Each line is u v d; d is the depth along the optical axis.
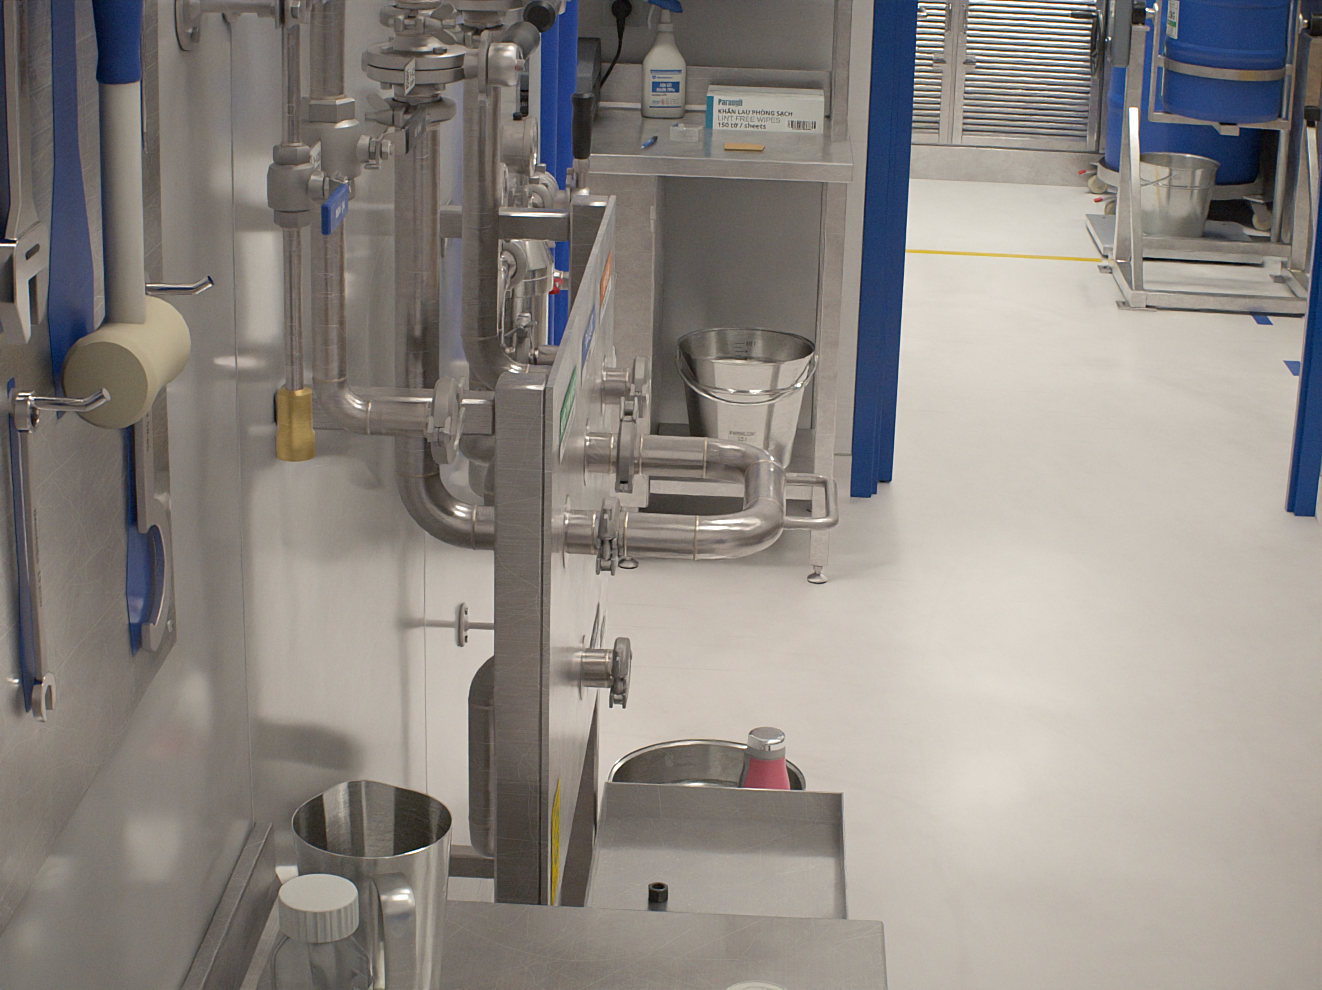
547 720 1.996
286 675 2.025
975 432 6.145
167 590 1.498
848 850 3.964
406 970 1.670
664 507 5.538
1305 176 7.617
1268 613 5.012
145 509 1.436
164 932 1.609
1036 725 4.452
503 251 2.810
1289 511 5.629
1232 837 4.029
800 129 5.085
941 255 7.976
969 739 4.388
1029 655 4.769
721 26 5.300
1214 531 5.488
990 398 6.434
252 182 1.801
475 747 2.387
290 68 1.561
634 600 4.991
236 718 1.828
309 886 1.637
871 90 5.328
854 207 5.419
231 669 1.804
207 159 1.648
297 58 1.561
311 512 2.113
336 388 1.763
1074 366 6.757
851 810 4.104
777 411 5.095
